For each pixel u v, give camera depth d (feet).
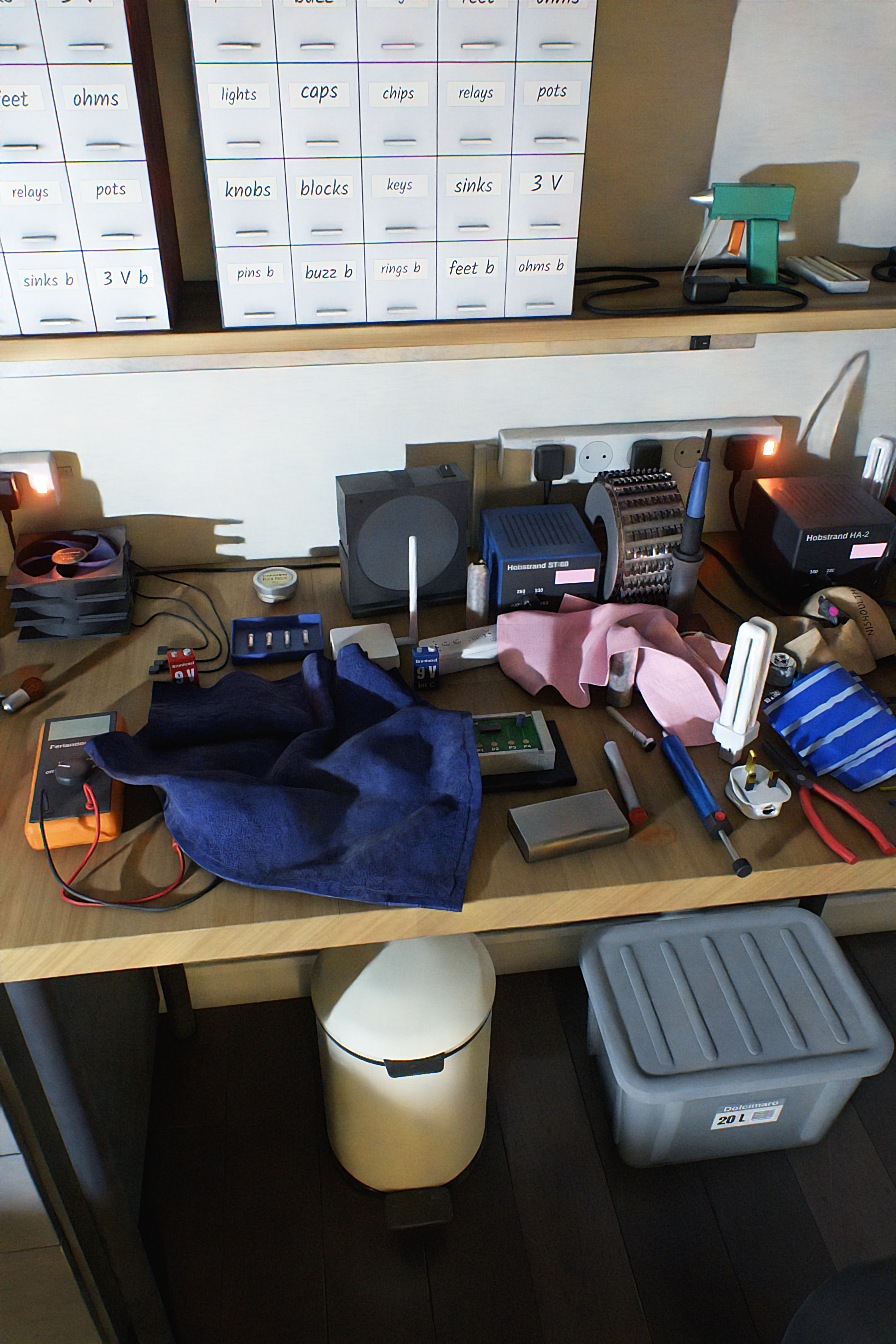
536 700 3.428
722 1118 4.766
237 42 2.678
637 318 3.226
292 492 4.070
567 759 3.127
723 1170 4.998
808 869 2.816
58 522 4.003
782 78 3.452
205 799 2.794
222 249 2.964
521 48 2.778
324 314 3.083
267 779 3.049
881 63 3.469
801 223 3.741
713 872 2.789
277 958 5.629
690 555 3.481
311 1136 5.127
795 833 2.915
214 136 2.795
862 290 3.476
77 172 2.799
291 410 3.876
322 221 2.959
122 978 4.637
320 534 4.195
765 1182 4.951
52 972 2.627
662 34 3.326
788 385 4.106
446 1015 4.268
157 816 2.956
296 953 5.657
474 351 3.245
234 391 3.803
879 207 3.748
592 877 2.771
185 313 3.233
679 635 3.310
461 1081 4.437
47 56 2.637
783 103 3.498
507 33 2.753
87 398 3.742
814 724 3.144
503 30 2.747
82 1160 3.297
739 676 2.985
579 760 3.174
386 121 2.834
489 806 3.000
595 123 3.451
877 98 3.531
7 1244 3.418
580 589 3.745
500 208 3.007
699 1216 4.814
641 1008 4.806
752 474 4.319
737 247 3.464
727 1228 4.770
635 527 3.579
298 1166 5.000
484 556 3.944
